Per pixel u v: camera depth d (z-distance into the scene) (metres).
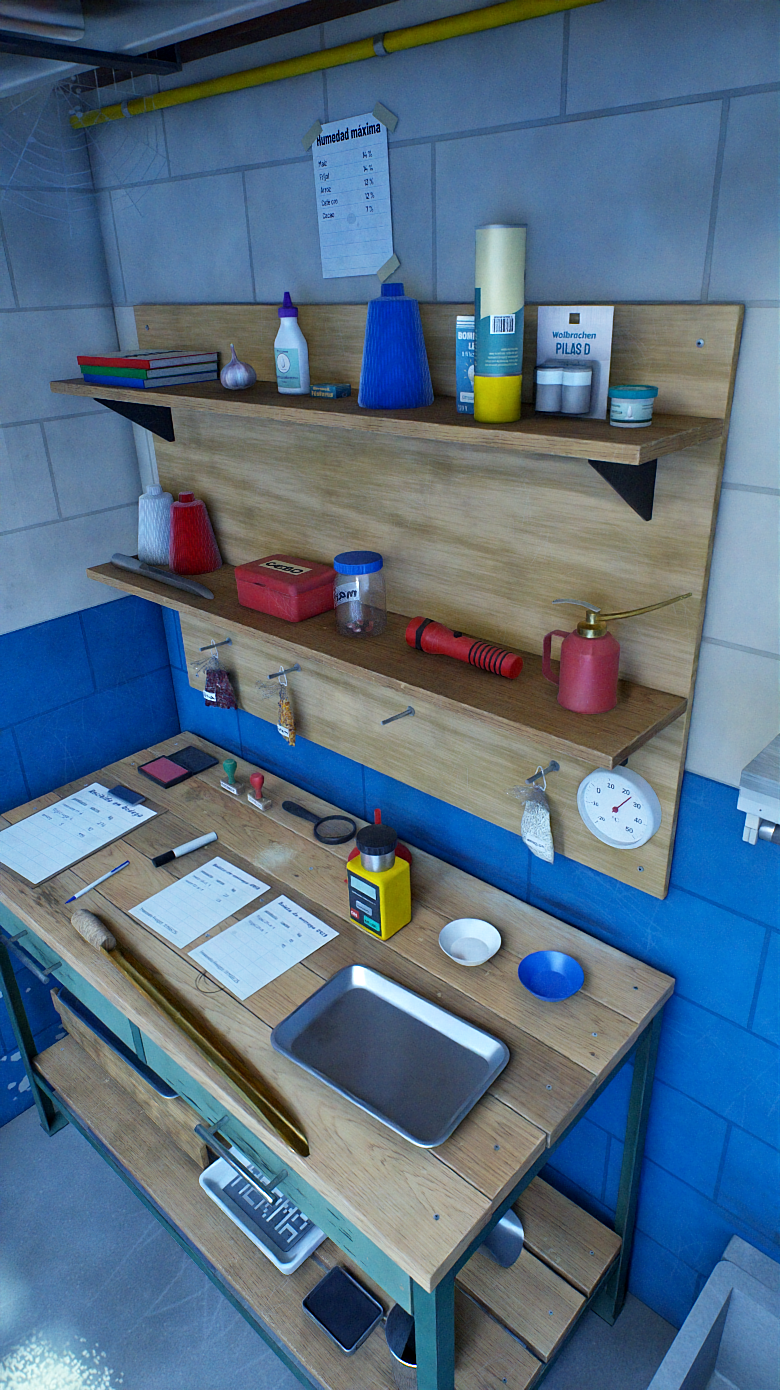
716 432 0.995
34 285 1.638
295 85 1.271
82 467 1.806
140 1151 1.801
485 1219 1.028
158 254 1.611
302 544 1.589
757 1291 1.389
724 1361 1.476
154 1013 1.309
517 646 1.328
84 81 1.502
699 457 1.037
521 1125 1.120
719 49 0.896
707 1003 1.342
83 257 1.691
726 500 1.053
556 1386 1.590
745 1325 1.410
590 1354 1.635
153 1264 1.809
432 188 1.177
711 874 1.255
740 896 1.234
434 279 1.224
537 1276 1.554
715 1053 1.366
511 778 1.434
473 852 1.591
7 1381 1.625
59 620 1.862
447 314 1.207
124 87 1.518
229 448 1.636
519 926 1.457
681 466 1.056
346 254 1.311
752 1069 1.327
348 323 1.334
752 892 1.218
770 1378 1.413
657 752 1.222
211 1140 1.214
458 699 1.177
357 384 1.364
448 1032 1.254
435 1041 1.244
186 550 1.686
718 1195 1.470
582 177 1.036
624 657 1.205
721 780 1.190
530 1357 1.439
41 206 1.609
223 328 1.531
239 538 1.712
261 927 1.472
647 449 0.884
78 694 1.945
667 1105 1.478
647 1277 1.676
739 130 0.909
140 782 1.911
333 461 1.460
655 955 1.380
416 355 1.136
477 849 1.581
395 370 1.131
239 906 1.523
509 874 1.546
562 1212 1.658
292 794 1.848
